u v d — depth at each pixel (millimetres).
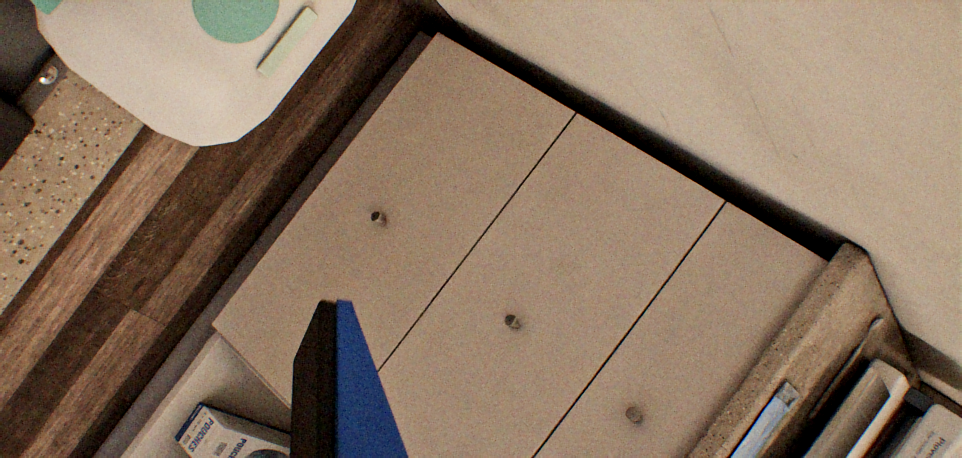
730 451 1355
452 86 1785
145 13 315
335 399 124
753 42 1007
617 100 1574
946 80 799
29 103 508
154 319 1865
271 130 1844
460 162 1719
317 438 120
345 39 1858
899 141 971
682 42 1148
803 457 1414
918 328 1531
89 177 558
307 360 133
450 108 1769
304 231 1803
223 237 1884
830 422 1415
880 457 1604
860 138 1034
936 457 1488
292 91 1834
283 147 1880
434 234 1688
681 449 1391
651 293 1493
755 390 1353
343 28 1843
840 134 1063
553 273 1571
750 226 1467
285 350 1726
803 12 872
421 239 1695
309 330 135
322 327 130
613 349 1487
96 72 325
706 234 1491
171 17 319
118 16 314
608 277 1531
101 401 1869
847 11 815
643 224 1539
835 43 882
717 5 988
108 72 324
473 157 1712
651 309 1484
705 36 1083
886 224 1213
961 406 1794
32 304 1680
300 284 1764
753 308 1421
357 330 131
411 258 1689
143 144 1684
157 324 1875
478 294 1612
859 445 1514
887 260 1338
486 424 1525
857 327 1459
